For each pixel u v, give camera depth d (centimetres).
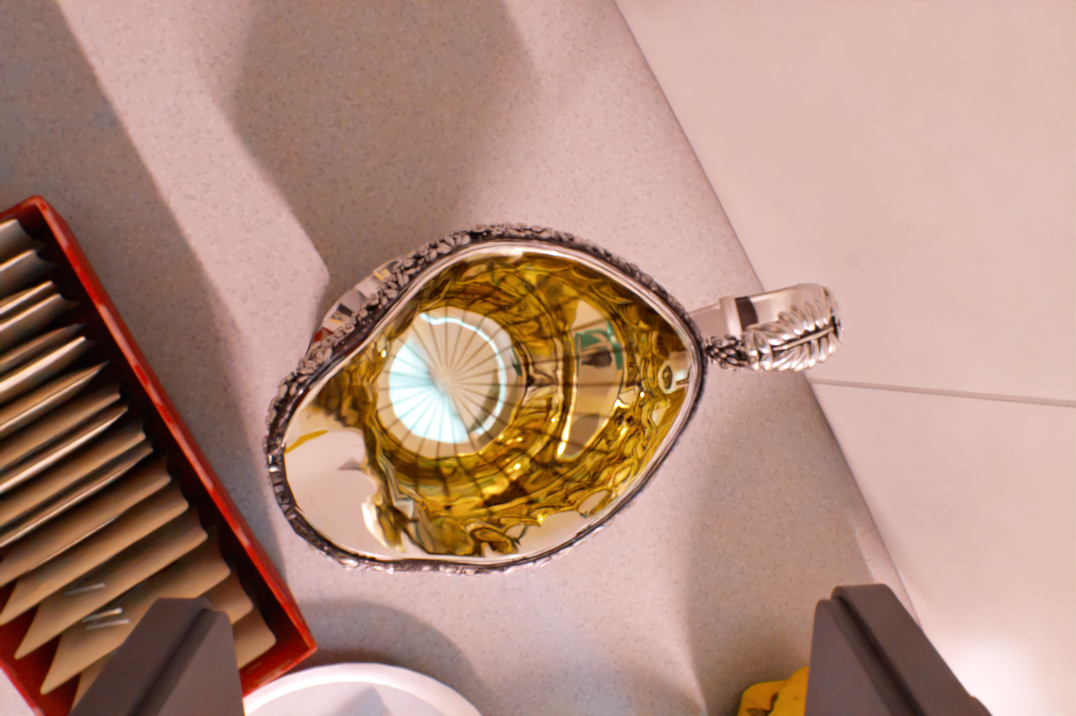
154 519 21.0
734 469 34.3
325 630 28.3
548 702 31.6
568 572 31.7
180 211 26.2
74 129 24.9
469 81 29.5
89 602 20.2
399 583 29.3
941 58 21.6
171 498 22.2
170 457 26.1
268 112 27.0
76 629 22.0
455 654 30.1
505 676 30.9
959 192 23.6
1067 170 20.3
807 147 27.6
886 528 36.5
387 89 28.5
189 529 22.1
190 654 8.2
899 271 27.4
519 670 31.1
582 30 31.1
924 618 38.0
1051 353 23.9
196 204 26.3
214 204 26.5
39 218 22.1
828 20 23.9
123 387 25.5
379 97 28.4
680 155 32.8
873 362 31.1
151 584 22.3
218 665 8.8
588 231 31.5
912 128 23.7
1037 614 31.0
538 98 30.5
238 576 24.4
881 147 25.0
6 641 20.9
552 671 31.6
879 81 23.7
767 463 34.9
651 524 32.9
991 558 31.5
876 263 28.1
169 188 26.0
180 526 22.6
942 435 30.1
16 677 20.2
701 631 34.0
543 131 30.6
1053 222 21.5
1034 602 30.7
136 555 21.5
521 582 31.0
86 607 20.0
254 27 26.7
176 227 26.1
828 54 24.6
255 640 22.1
